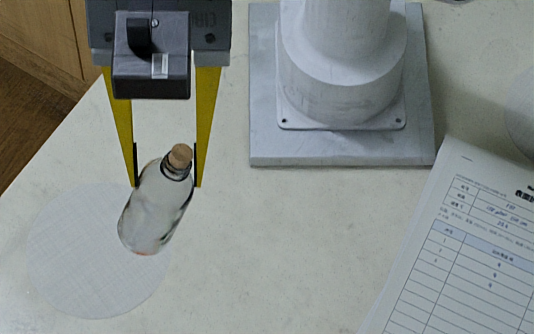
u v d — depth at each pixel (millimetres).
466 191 1156
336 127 1220
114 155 1226
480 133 1245
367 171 1221
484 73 1281
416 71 1261
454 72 1281
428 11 1321
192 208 1197
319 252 1175
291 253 1174
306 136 1220
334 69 1168
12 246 1174
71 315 1140
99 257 1167
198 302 1148
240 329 1135
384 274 1165
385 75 1169
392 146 1216
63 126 1242
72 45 2167
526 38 1305
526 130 1246
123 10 729
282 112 1228
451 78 1278
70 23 2110
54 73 2299
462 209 1147
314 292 1154
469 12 1321
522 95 1267
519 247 1128
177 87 655
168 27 662
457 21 1314
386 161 1215
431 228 1136
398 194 1208
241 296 1151
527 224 1140
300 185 1212
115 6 727
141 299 1146
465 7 1324
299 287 1157
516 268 1117
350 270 1166
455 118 1253
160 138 1236
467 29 1309
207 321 1138
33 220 1188
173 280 1159
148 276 1157
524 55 1293
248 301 1149
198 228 1186
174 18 665
